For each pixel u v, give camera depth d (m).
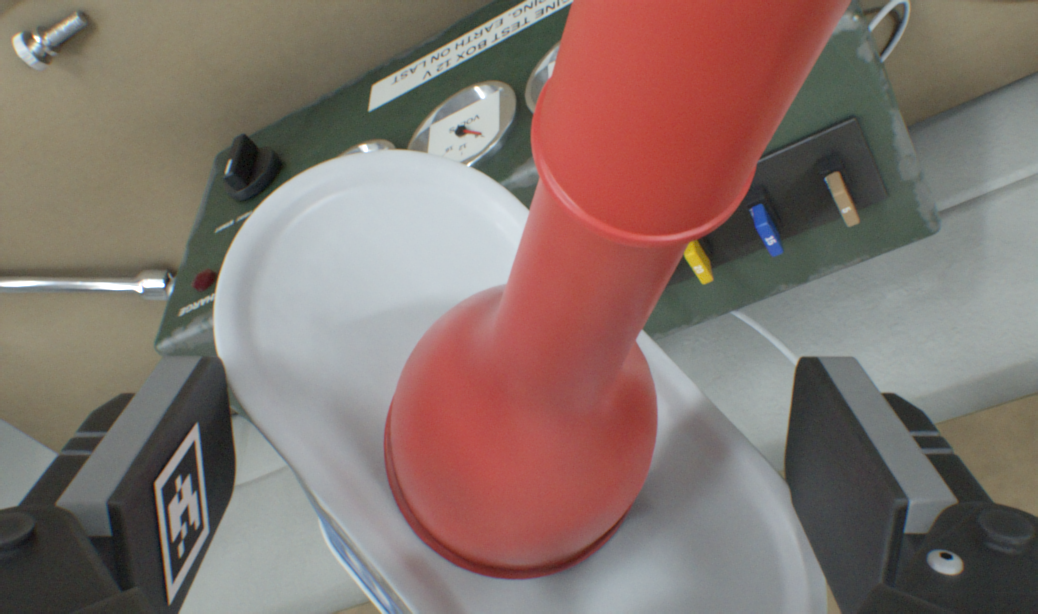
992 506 0.102
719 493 0.144
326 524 0.228
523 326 0.085
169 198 0.596
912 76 0.542
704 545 0.141
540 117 0.062
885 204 0.409
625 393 0.109
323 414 0.141
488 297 0.116
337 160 0.152
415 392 0.117
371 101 0.501
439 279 0.150
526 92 0.421
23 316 0.668
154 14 0.509
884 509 0.107
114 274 0.641
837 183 0.377
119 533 0.104
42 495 0.111
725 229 0.413
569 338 0.081
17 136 0.563
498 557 0.125
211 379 0.132
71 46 0.522
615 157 0.054
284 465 0.693
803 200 0.402
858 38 0.353
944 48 0.530
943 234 0.519
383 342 0.146
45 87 0.540
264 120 0.556
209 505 0.132
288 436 0.138
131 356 0.699
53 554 0.094
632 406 0.112
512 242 0.153
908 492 0.106
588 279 0.070
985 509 0.102
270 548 0.644
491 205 0.154
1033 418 0.411
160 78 0.537
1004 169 0.523
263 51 0.525
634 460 0.116
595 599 0.137
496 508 0.113
